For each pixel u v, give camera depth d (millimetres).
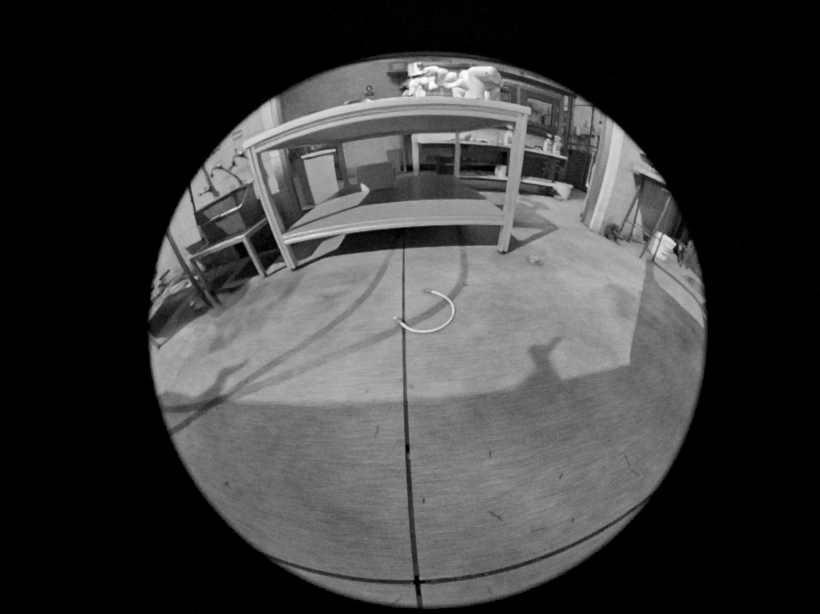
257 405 543
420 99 547
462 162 3826
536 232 1389
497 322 762
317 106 2772
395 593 234
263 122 705
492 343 696
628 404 496
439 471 439
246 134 718
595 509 319
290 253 1026
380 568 279
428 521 360
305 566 253
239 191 808
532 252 1154
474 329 742
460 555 301
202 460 380
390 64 2138
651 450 375
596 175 1326
